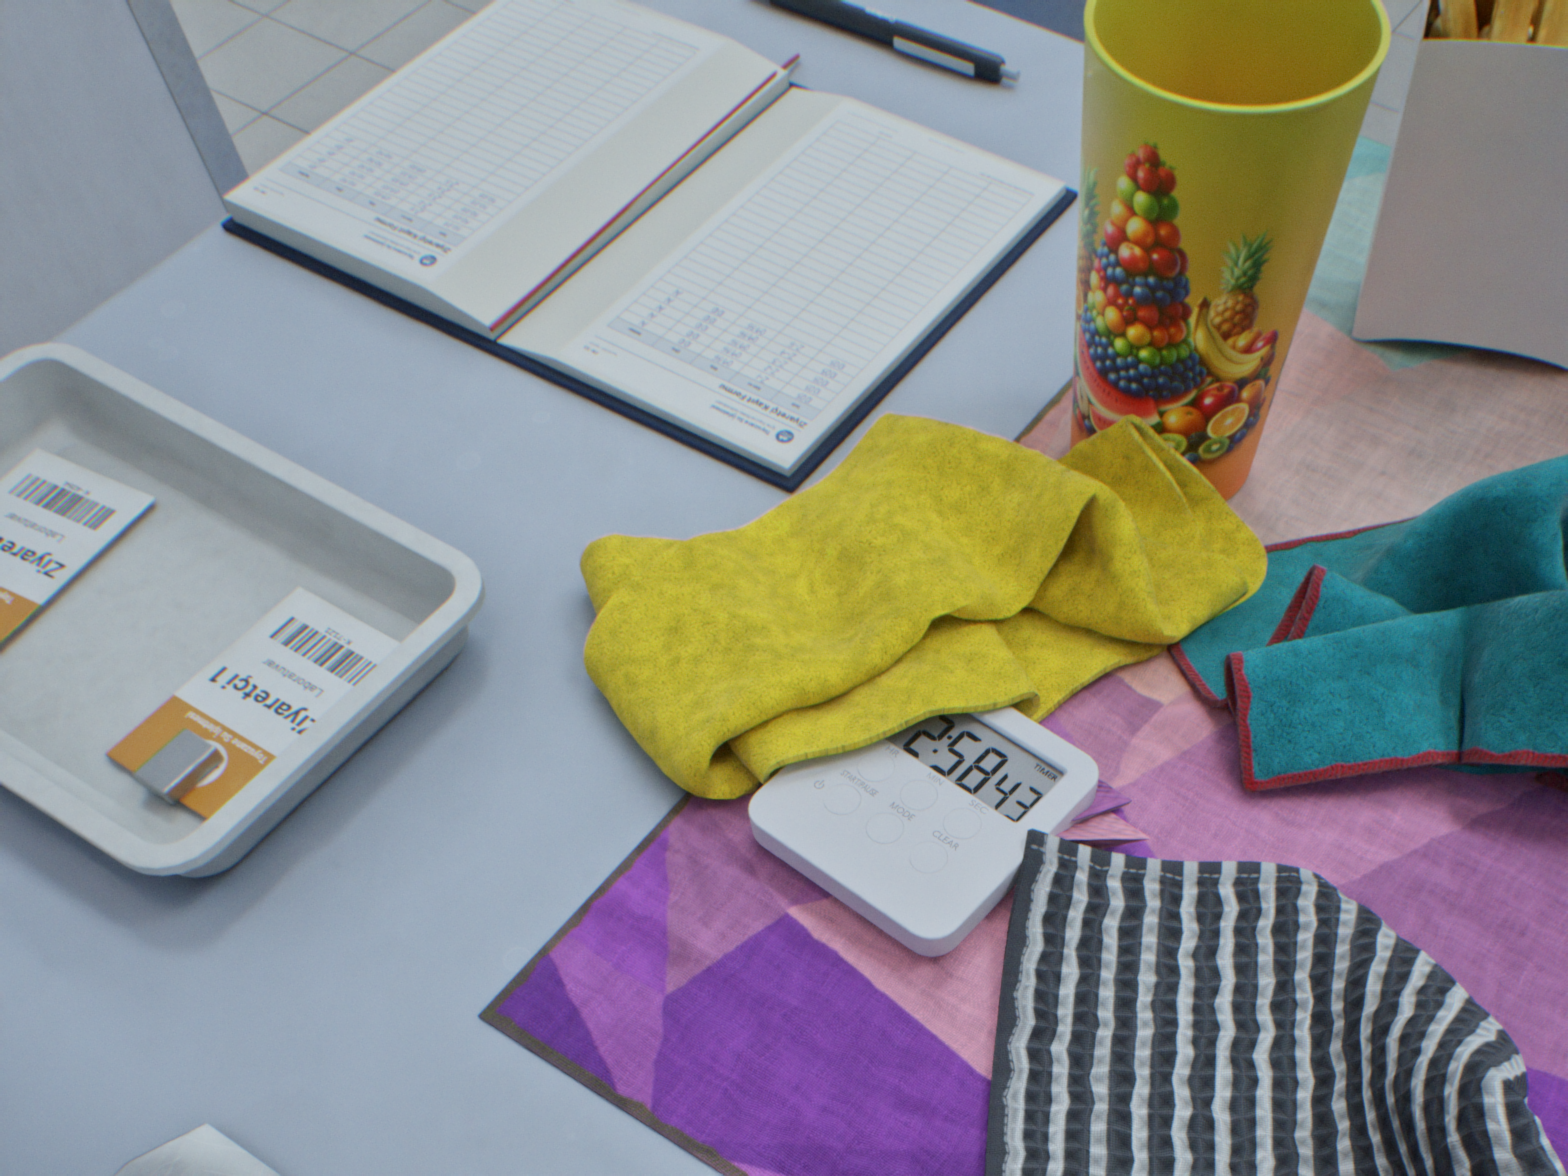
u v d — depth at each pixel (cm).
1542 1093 35.3
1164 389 39.4
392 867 38.5
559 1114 35.3
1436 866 38.3
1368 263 44.8
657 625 39.3
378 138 50.9
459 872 38.4
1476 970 36.9
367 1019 36.5
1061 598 40.8
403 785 39.7
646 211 50.5
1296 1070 35.3
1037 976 36.4
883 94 53.9
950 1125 35.0
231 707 40.2
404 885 38.3
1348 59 35.3
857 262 48.5
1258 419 41.6
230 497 43.7
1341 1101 34.5
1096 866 37.4
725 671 38.2
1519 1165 28.6
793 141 51.5
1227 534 43.0
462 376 47.1
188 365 47.4
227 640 41.7
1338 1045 34.9
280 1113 35.3
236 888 38.2
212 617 42.1
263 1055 36.0
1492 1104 29.1
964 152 51.2
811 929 37.5
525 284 47.8
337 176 49.9
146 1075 35.8
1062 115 53.3
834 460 45.3
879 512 40.6
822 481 43.2
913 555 39.5
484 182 49.6
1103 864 37.5
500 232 48.5
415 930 37.6
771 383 45.9
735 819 39.1
